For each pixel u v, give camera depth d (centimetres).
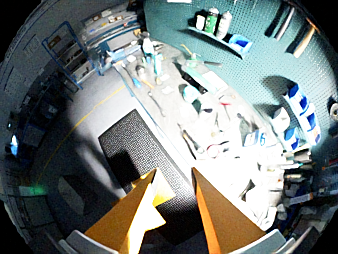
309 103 15.5
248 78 50.7
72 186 89.9
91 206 96.0
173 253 82.4
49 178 108.8
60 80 133.0
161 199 116.2
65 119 160.6
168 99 62.2
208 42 54.1
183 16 46.8
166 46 87.8
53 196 94.7
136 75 70.8
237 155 50.4
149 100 62.1
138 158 135.8
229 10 22.3
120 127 152.0
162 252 83.2
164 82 67.3
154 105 60.8
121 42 188.5
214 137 54.1
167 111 59.4
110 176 126.5
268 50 24.7
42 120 134.2
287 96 23.9
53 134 147.6
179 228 101.1
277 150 32.4
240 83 62.5
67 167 124.9
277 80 31.0
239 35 31.3
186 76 64.2
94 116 160.0
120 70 74.5
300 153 27.7
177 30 64.3
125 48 90.6
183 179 126.5
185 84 66.6
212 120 57.5
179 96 63.0
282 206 29.2
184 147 52.5
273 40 17.8
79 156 134.1
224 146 50.8
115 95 174.2
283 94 30.7
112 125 153.0
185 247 87.3
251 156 49.8
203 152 48.3
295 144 30.5
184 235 96.2
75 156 133.6
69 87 159.7
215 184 45.7
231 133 54.8
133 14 125.1
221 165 49.0
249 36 28.0
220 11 26.6
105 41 129.4
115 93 176.0
